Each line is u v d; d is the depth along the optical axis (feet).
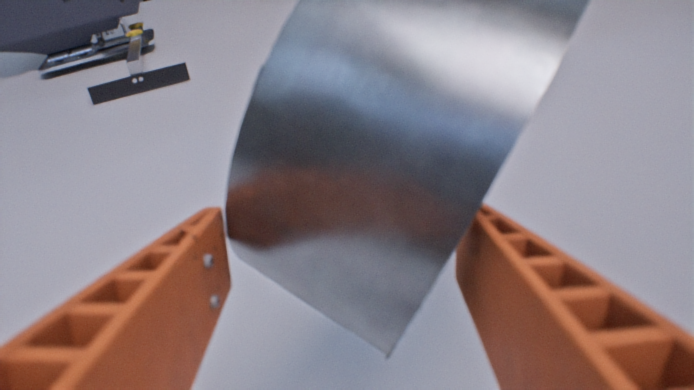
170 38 1.822
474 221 0.322
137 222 1.076
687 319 0.799
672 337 0.169
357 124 0.281
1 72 1.742
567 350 0.178
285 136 0.300
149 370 0.222
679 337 0.166
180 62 1.657
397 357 0.799
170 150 1.272
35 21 1.548
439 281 0.910
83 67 1.700
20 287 0.949
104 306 0.218
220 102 1.435
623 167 1.118
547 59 0.258
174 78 1.525
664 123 1.244
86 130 1.377
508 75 0.259
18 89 1.619
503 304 0.260
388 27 0.277
